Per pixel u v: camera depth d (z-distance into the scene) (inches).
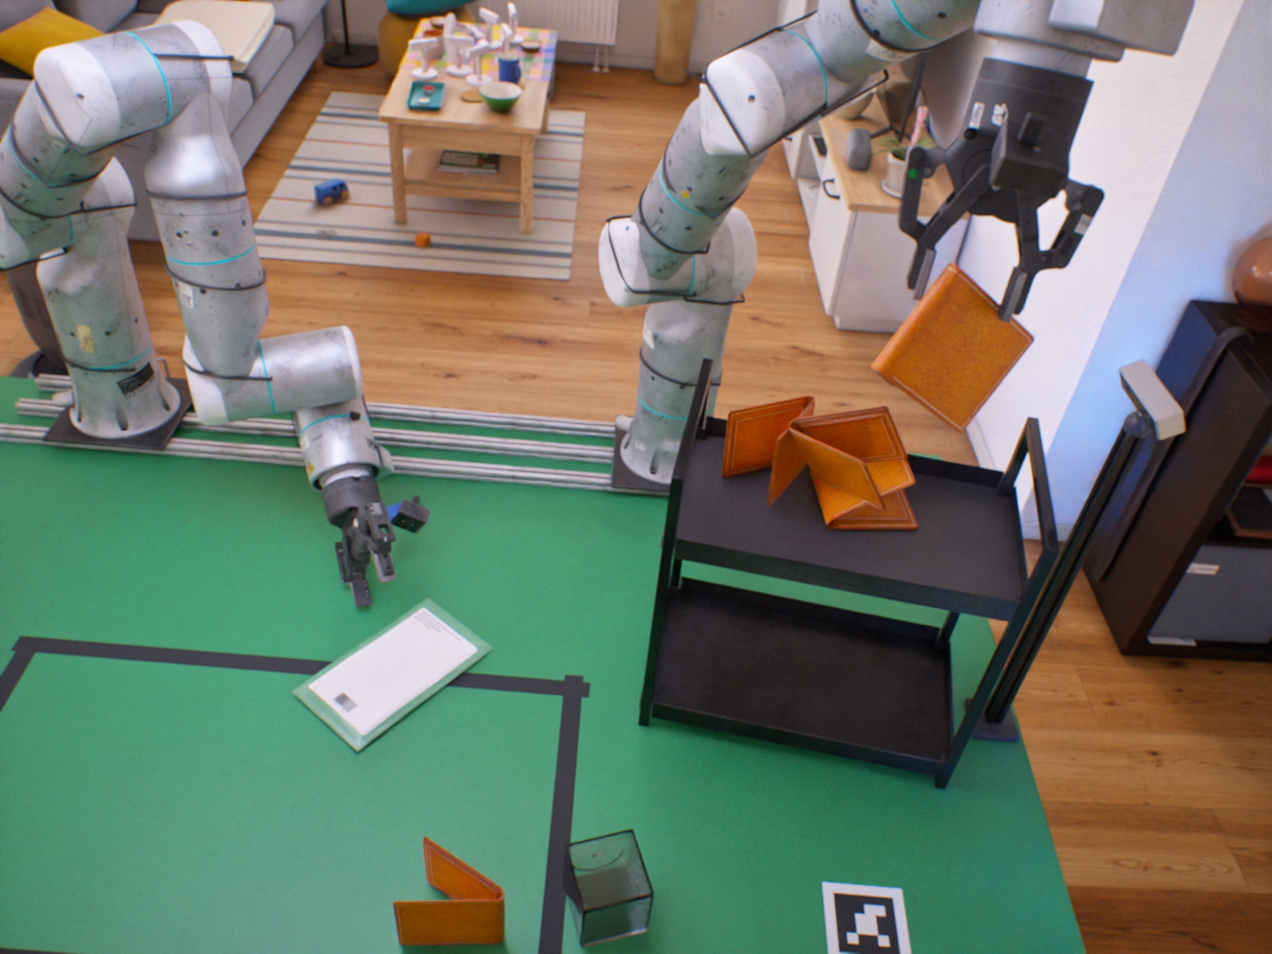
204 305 49.41
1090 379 99.16
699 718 51.49
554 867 46.59
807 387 129.87
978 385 31.79
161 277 135.78
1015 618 43.37
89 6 143.74
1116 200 94.03
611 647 56.38
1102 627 103.26
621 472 65.77
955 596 43.24
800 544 46.10
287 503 62.53
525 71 156.23
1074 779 89.42
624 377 128.05
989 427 120.36
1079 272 100.36
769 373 131.45
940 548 46.63
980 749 53.46
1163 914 80.73
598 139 180.47
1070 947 45.91
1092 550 107.39
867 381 132.03
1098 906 80.76
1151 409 39.99
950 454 122.17
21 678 51.61
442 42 156.68
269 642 54.62
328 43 203.33
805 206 161.43
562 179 167.04
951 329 30.29
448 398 121.80
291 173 160.40
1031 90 26.72
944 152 28.79
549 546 61.74
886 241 131.45
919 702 54.23
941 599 43.49
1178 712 95.97
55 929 42.68
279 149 166.76
